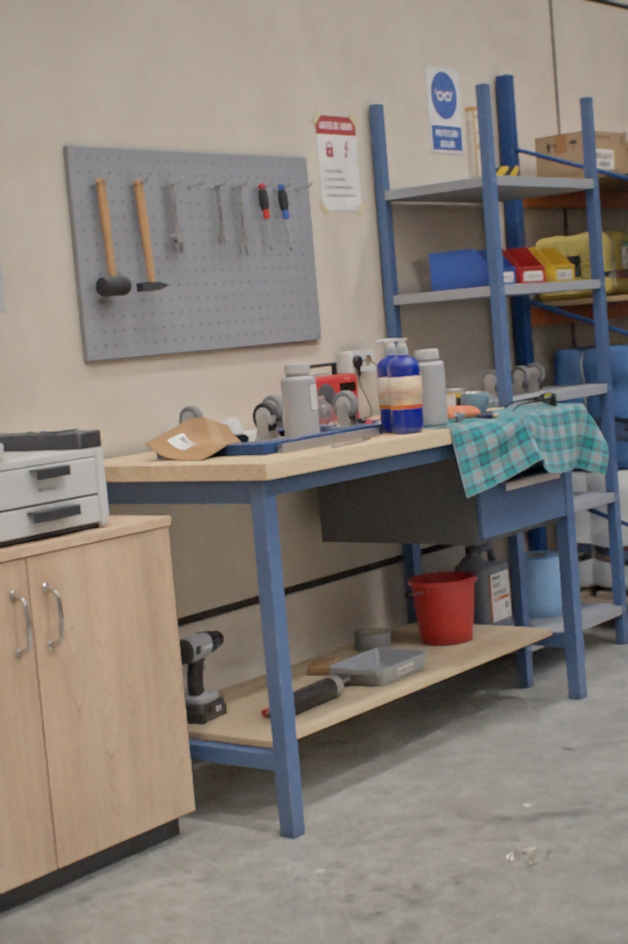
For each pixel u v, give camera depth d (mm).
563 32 6142
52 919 3341
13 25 3961
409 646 4764
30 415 3994
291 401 4039
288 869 3525
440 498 4469
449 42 5512
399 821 3797
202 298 4475
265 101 4728
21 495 3423
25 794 3397
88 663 3544
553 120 6076
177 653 3771
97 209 4158
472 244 5618
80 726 3524
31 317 3999
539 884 3301
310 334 4859
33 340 4004
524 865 3422
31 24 4007
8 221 3943
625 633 5543
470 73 5617
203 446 3907
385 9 5214
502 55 5787
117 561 3618
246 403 4649
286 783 3722
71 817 3500
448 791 4004
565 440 4641
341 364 4985
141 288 4218
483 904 3216
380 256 5181
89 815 3543
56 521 3504
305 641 4857
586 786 3947
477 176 5047
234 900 3361
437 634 4727
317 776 4239
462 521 4433
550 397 4675
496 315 4922
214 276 4516
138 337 4273
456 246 5537
